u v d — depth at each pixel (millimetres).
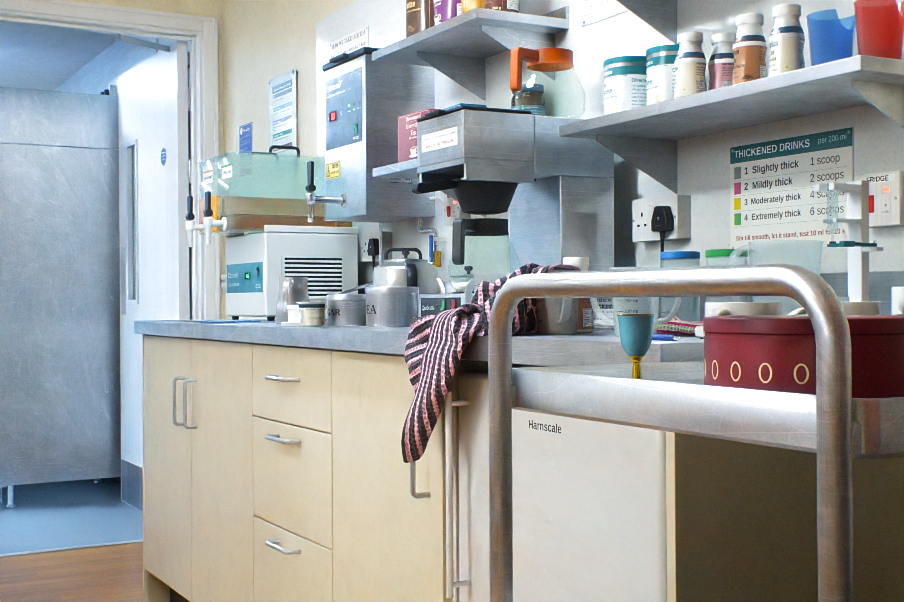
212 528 3201
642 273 1066
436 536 2104
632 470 1634
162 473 3618
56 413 5769
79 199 5819
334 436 2491
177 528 3484
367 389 2349
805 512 1649
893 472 1730
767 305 1299
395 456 2243
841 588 874
